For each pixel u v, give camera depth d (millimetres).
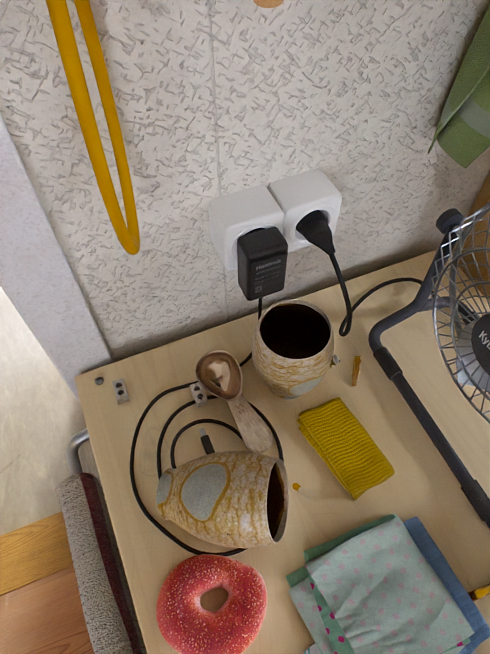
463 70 411
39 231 397
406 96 458
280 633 417
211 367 552
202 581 419
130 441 515
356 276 684
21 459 1417
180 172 423
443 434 519
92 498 528
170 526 467
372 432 521
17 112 328
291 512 474
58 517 1323
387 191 561
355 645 399
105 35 312
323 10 358
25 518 1324
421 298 556
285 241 445
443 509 476
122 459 504
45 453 1428
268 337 529
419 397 544
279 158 456
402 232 643
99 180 282
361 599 418
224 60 359
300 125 435
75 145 364
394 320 573
